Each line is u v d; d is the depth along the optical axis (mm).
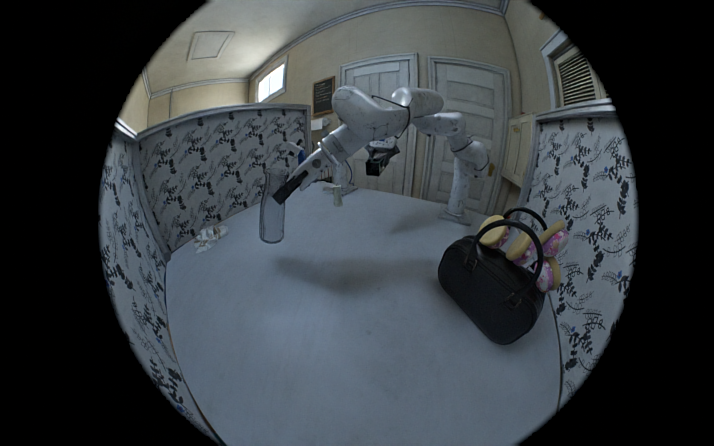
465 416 72
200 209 523
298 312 306
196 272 320
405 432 73
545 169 375
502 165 1134
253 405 76
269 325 258
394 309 328
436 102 316
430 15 559
